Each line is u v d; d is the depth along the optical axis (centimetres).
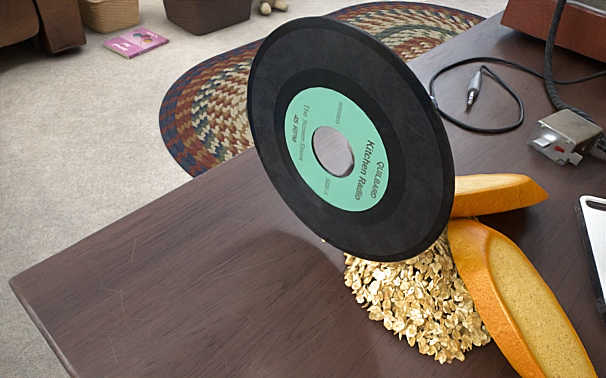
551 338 28.8
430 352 30.3
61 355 28.7
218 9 230.5
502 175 40.2
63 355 28.7
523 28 65.5
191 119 179.7
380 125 26.6
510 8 65.5
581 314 33.5
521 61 62.9
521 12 64.7
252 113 35.2
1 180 148.6
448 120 51.0
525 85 58.0
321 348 30.2
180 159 161.5
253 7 263.6
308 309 32.3
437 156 24.7
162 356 29.1
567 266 36.7
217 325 30.9
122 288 32.5
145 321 30.8
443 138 23.9
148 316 31.0
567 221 40.5
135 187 150.4
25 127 169.3
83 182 150.4
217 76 204.0
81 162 157.5
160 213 38.0
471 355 30.6
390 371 29.4
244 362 29.2
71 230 135.5
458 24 264.7
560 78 60.0
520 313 28.9
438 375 29.4
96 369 28.2
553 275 36.0
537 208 41.5
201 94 192.7
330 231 35.1
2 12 176.4
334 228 34.5
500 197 35.0
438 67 60.0
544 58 64.0
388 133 26.4
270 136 34.9
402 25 258.4
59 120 173.8
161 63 210.2
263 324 31.2
